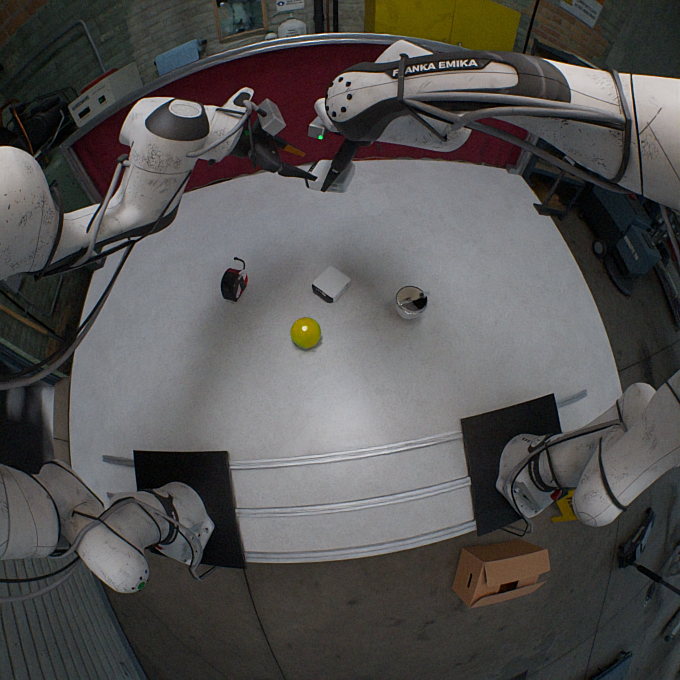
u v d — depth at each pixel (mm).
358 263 790
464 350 699
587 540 1099
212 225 858
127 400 643
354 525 553
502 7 406
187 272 789
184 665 674
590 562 1005
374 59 560
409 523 552
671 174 53
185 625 907
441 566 1178
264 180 938
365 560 1210
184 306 746
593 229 2129
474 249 817
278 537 538
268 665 828
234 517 529
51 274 162
